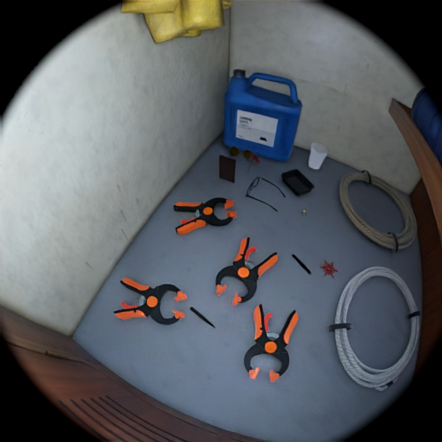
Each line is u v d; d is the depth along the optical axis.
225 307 0.613
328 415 0.393
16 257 0.299
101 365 0.463
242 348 0.541
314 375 0.480
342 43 0.561
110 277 0.653
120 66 0.378
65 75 0.262
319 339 0.545
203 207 0.792
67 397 0.173
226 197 0.861
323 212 0.827
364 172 1.005
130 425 0.207
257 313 0.577
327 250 0.725
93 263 0.566
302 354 0.522
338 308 0.567
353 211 0.780
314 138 1.014
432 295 0.518
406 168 0.833
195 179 0.921
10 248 0.280
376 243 0.740
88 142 0.411
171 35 0.369
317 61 0.691
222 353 0.532
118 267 0.676
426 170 0.364
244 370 0.502
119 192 0.588
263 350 0.515
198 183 0.906
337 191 0.903
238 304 0.618
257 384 0.476
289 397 0.446
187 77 0.646
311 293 0.634
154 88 0.531
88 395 0.226
